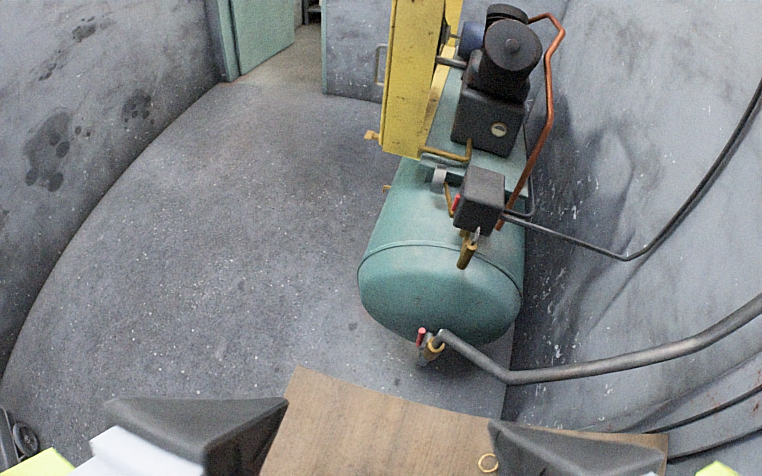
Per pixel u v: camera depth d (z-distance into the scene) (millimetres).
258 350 1148
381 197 1626
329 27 1771
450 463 276
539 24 1357
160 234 1418
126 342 1083
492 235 728
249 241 1430
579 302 785
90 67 1106
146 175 1659
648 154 557
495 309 703
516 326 1239
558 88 1312
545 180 1336
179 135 1887
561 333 835
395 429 298
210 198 1568
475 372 1145
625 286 579
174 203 1538
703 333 224
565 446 60
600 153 826
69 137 1151
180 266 1326
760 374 137
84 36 960
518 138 885
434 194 800
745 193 239
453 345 550
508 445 78
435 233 719
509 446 77
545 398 780
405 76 617
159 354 1081
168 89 1811
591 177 873
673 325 381
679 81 412
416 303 732
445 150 815
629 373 466
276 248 1417
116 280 1245
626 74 662
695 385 275
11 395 741
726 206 288
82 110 1178
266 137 1872
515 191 667
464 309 705
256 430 69
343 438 289
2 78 562
